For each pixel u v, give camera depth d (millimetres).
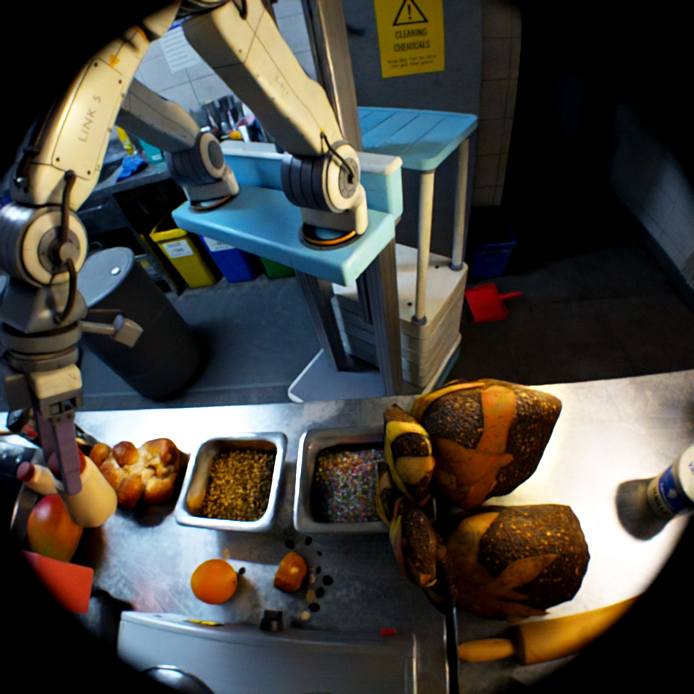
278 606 463
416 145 763
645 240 1971
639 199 1973
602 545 434
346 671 307
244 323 2154
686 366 1456
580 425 549
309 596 465
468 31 1047
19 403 257
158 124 548
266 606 465
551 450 534
